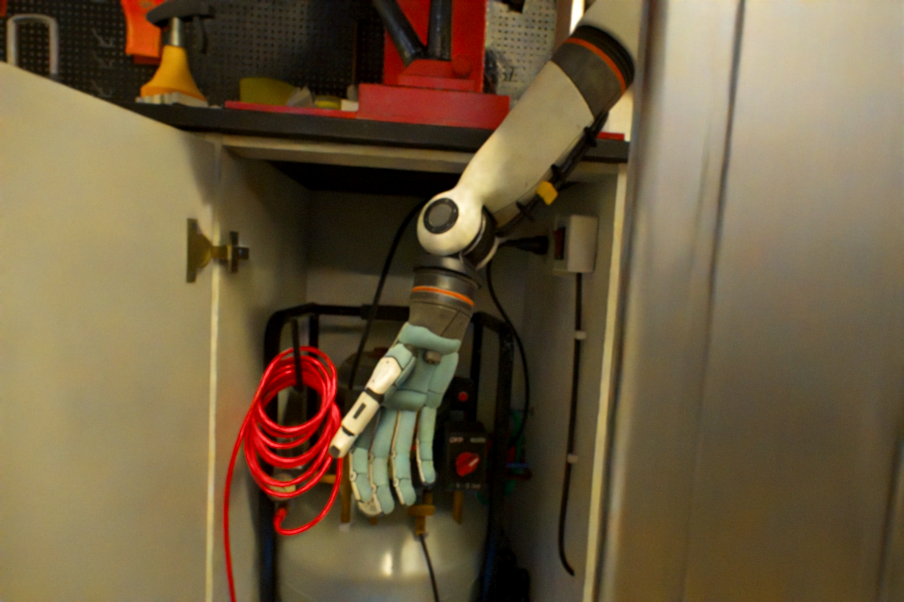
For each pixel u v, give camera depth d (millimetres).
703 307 181
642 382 185
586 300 649
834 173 164
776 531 175
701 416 181
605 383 585
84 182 369
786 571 175
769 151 169
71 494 377
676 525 188
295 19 938
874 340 164
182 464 499
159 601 480
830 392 168
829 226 165
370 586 647
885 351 163
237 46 927
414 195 956
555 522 732
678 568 189
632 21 441
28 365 337
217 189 535
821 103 164
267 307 728
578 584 624
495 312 1013
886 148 160
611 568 194
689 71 174
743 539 178
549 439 786
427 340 455
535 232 954
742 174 172
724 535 180
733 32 173
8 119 314
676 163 177
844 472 168
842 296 166
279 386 655
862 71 160
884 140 160
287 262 826
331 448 435
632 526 189
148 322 441
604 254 595
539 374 869
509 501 1048
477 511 796
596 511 598
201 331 513
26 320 334
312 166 703
